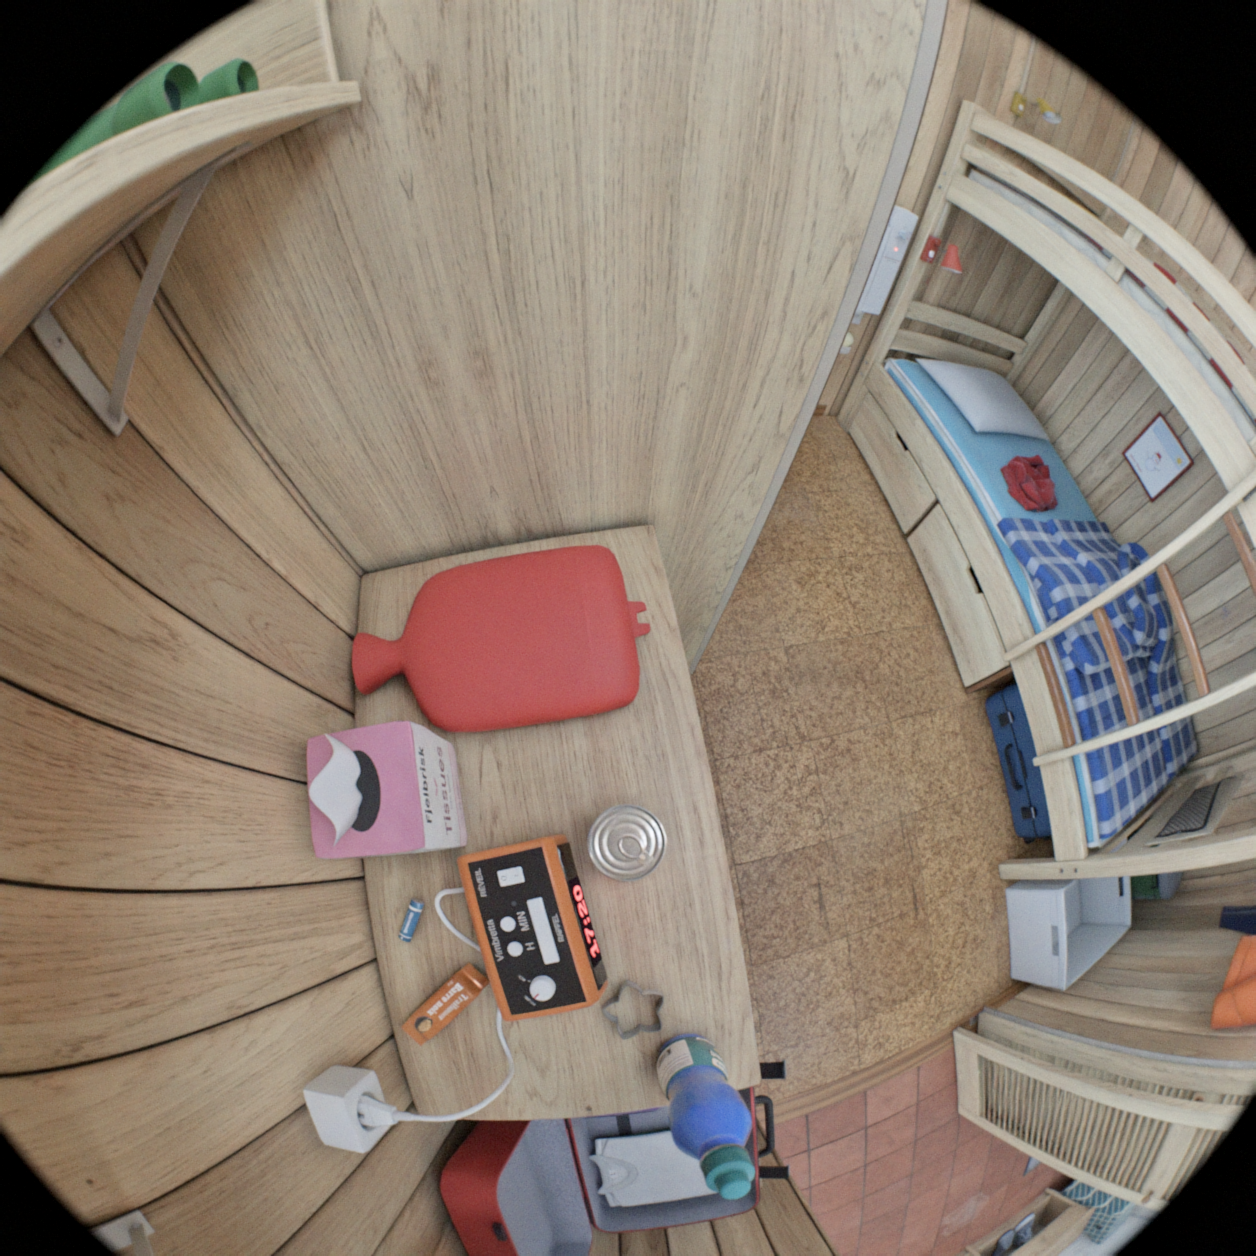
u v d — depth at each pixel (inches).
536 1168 19.27
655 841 15.56
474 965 16.60
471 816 18.68
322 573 18.57
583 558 19.79
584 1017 15.97
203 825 9.26
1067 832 34.31
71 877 4.29
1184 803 24.00
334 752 13.08
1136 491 36.12
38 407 3.11
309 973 11.89
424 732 16.11
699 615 36.32
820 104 4.72
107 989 4.03
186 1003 6.22
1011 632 42.78
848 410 65.06
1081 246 13.97
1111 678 34.25
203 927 8.01
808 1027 40.57
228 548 11.81
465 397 14.46
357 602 22.13
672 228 9.36
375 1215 7.30
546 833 18.52
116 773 6.47
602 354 13.79
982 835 47.18
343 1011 12.84
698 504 22.99
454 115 4.95
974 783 49.51
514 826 18.59
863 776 50.14
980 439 47.03
